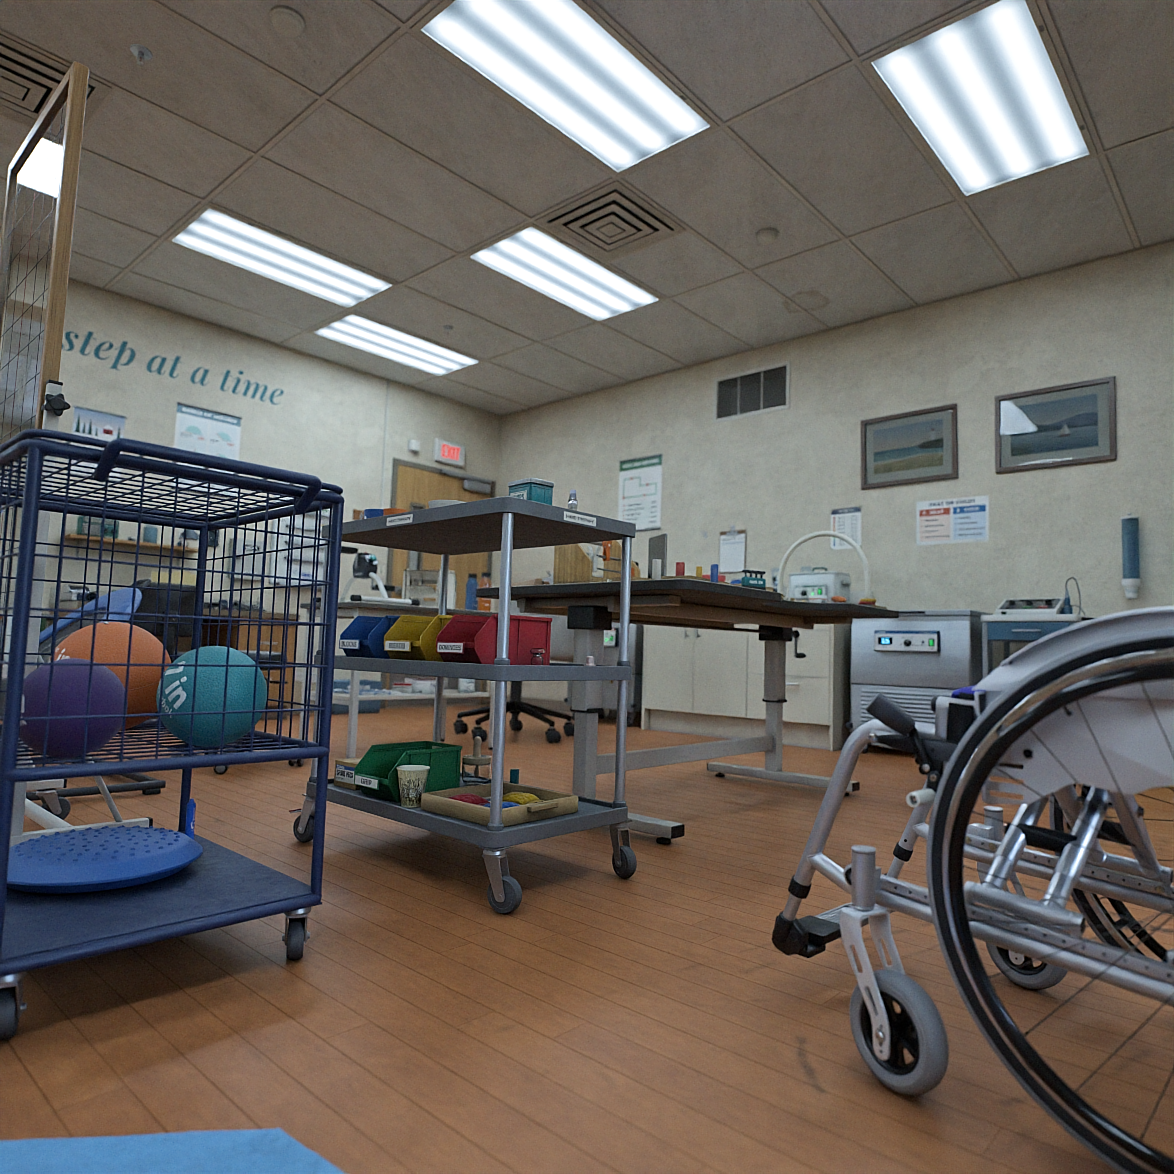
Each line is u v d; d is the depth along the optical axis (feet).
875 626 15.061
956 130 11.184
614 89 10.603
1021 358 15.380
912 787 11.222
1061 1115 2.836
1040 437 15.009
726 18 9.360
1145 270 14.100
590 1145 2.854
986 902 3.290
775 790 10.627
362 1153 2.764
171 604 15.797
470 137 11.725
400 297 17.236
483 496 25.092
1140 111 10.666
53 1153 2.666
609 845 7.324
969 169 12.065
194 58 10.261
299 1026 3.670
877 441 17.170
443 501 6.448
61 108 6.148
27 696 3.755
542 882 6.090
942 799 3.262
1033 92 10.373
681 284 16.213
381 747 6.926
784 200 13.094
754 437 19.306
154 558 17.851
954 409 16.083
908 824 4.742
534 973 4.369
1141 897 3.891
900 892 3.553
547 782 10.696
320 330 19.157
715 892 5.972
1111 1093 3.296
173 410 18.249
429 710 21.990
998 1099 3.232
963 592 15.752
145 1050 3.402
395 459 22.669
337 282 16.571
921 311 16.784
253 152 12.219
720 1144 2.883
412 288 16.779
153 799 8.695
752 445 19.325
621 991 4.172
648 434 21.569
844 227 13.855
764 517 18.936
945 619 14.204
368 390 22.122
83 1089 3.088
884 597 16.819
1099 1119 2.685
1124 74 10.005
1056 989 4.353
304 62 10.283
